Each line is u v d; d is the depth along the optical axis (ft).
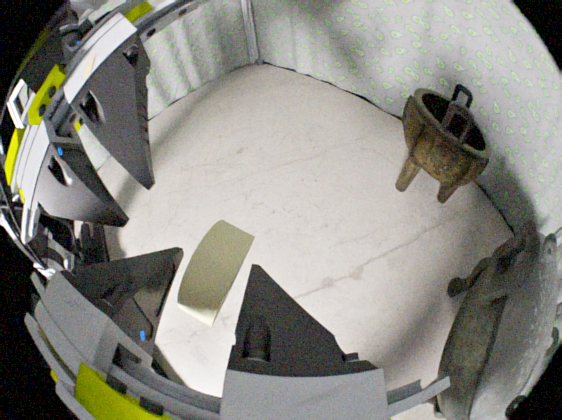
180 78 1.911
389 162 1.368
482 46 0.361
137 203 1.335
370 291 0.958
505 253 0.333
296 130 1.568
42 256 0.311
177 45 1.518
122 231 1.215
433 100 0.918
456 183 0.758
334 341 0.172
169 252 0.286
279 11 1.491
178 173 1.440
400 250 1.050
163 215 1.261
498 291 0.275
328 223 1.167
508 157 0.767
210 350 0.832
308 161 1.398
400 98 1.490
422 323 0.812
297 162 1.399
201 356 0.808
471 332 0.342
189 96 2.117
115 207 0.229
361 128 1.559
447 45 0.668
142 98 0.205
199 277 0.240
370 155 1.405
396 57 1.157
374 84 1.591
